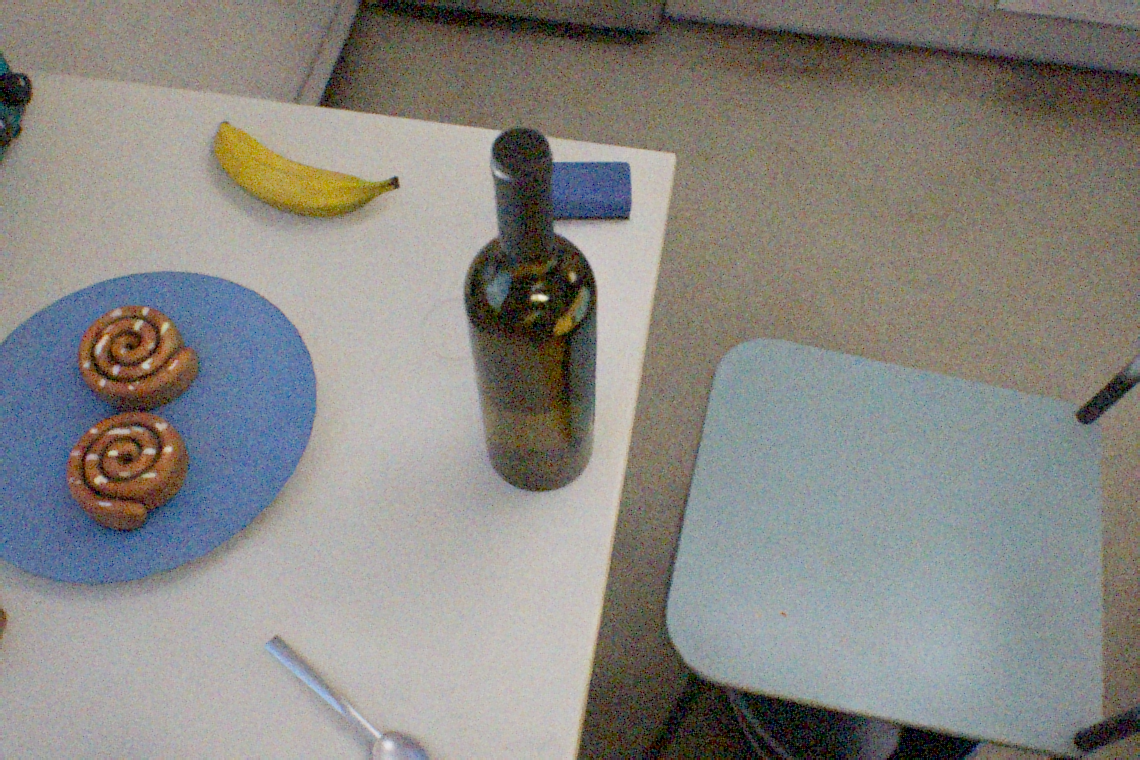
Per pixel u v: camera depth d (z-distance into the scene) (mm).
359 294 829
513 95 1975
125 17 1302
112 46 1284
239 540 719
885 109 1960
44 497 729
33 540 705
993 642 963
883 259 1775
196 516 719
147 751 646
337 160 904
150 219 868
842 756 1344
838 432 1077
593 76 2003
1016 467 1058
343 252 851
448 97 1971
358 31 2065
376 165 901
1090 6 1842
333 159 904
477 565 710
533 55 2033
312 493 738
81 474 707
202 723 655
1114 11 1842
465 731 654
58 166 898
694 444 1586
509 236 540
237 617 691
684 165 1885
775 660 953
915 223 1816
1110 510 1533
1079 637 966
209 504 724
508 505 734
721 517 1027
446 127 925
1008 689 941
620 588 1466
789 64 2023
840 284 1747
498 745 649
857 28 2043
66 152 907
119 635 684
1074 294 1738
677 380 1646
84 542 708
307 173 847
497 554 715
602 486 742
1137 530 1517
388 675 671
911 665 952
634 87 1988
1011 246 1790
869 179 1869
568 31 2069
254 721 656
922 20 2004
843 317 1711
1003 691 940
